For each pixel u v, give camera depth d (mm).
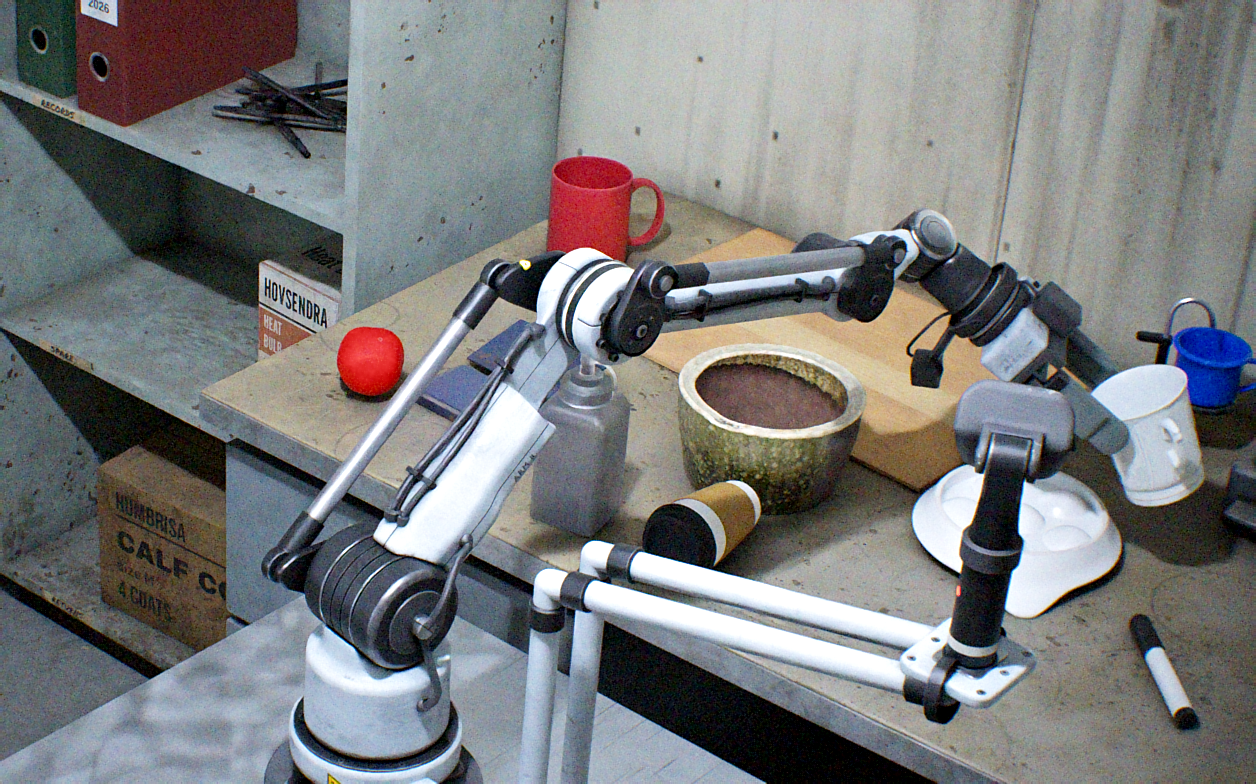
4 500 3095
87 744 1854
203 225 3145
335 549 1674
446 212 2597
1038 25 2268
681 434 2096
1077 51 2250
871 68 2410
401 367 2198
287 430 2163
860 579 1994
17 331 2954
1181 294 2266
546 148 2700
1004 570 1303
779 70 2485
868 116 2433
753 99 2520
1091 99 2258
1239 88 2151
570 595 1465
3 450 3061
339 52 2875
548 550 2013
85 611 3054
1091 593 1987
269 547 2267
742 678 1903
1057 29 2256
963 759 1788
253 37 2821
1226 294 2234
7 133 2875
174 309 3002
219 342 2934
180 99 2755
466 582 2106
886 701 1848
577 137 2694
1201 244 2234
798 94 2480
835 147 2473
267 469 2229
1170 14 2172
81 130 2970
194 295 3037
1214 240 2223
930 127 2389
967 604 1321
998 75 2317
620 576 1495
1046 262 2355
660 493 2098
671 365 2287
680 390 2076
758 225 2573
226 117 2730
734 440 2031
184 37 2724
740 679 1904
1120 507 2107
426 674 1679
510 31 2571
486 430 1671
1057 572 1968
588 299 1671
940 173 2401
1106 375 1977
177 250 3143
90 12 2664
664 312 1687
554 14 2622
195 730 1877
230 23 2780
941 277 1912
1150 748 1803
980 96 2339
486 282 1702
